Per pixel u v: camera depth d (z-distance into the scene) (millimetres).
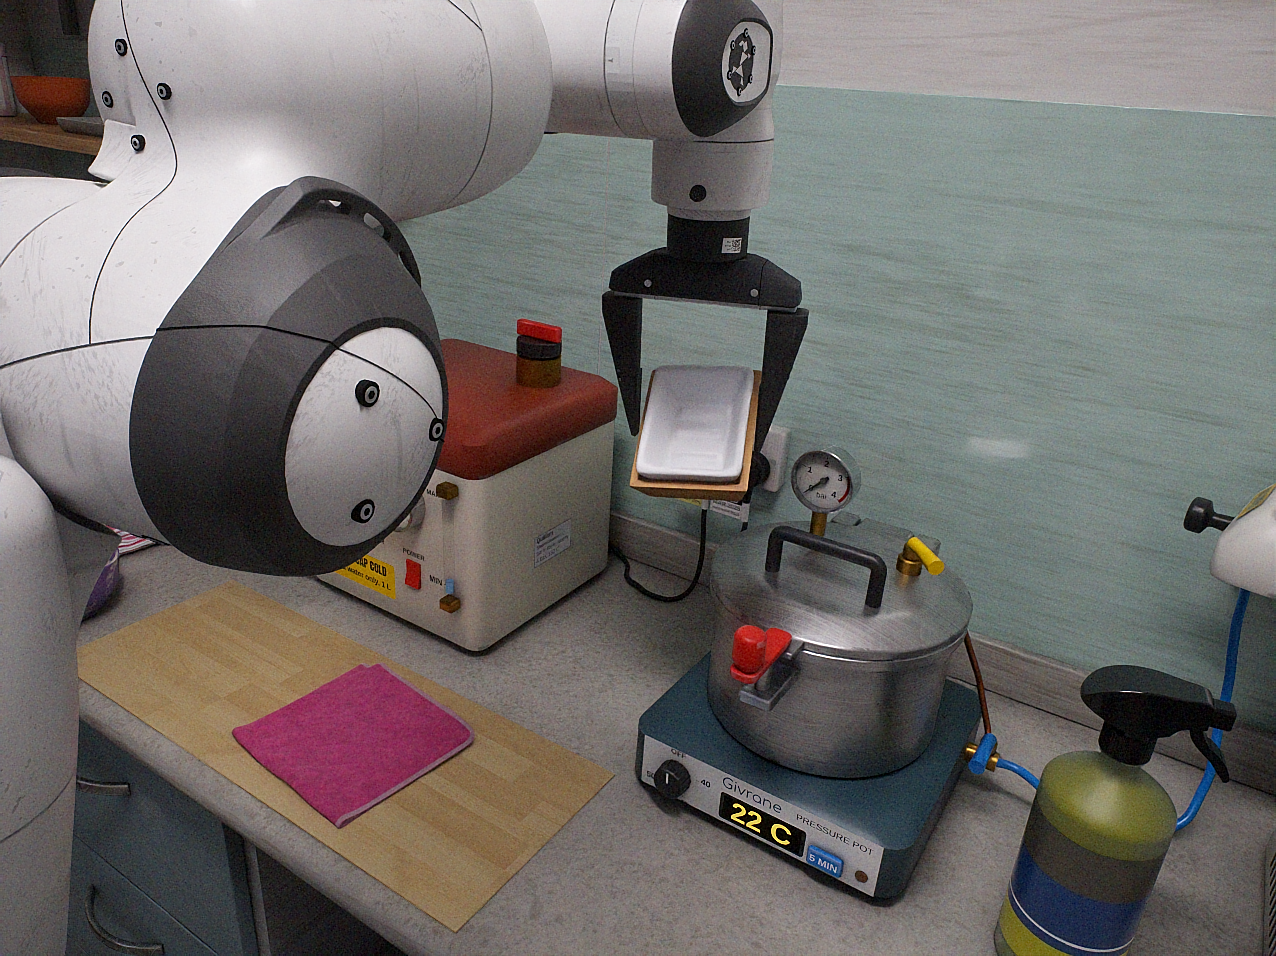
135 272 254
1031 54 834
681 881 760
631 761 889
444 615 1022
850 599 753
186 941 1020
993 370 932
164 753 866
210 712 917
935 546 878
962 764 866
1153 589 912
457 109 338
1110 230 837
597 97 563
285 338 243
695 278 703
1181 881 791
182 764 854
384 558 1050
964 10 853
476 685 984
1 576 244
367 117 306
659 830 810
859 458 1042
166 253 256
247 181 278
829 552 750
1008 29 838
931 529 1021
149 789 945
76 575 294
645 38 532
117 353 246
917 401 985
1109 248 842
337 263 260
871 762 766
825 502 838
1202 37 763
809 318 1023
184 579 1146
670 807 836
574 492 1087
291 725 894
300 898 969
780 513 1122
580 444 1070
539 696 973
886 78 908
